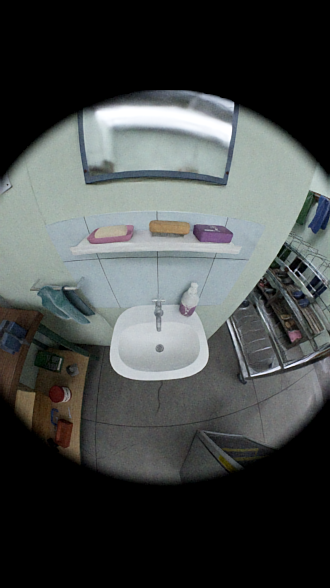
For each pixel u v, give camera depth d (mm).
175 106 92
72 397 612
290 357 1007
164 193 245
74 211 246
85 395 778
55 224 253
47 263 351
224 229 258
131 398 825
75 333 876
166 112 102
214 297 564
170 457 477
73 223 264
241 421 653
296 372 864
